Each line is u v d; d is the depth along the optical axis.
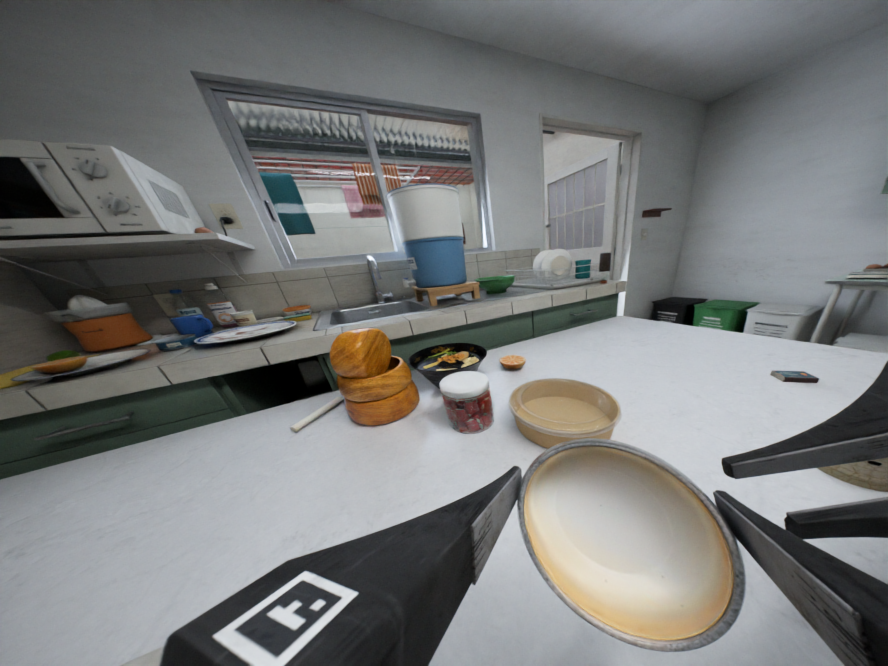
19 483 0.467
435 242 0.963
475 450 0.435
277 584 0.061
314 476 0.414
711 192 2.066
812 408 0.455
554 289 1.194
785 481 0.328
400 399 0.531
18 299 0.768
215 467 0.458
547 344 0.905
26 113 0.753
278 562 0.293
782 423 0.427
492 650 0.211
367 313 1.252
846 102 1.458
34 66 0.735
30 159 0.577
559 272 1.270
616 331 0.969
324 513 0.348
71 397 0.559
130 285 0.946
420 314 0.912
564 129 1.564
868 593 0.058
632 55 1.355
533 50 1.256
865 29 1.337
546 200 2.614
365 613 0.053
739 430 0.421
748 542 0.091
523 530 0.113
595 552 0.124
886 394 0.116
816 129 1.567
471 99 1.239
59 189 0.606
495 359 0.818
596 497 0.137
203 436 0.557
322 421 0.568
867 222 1.523
